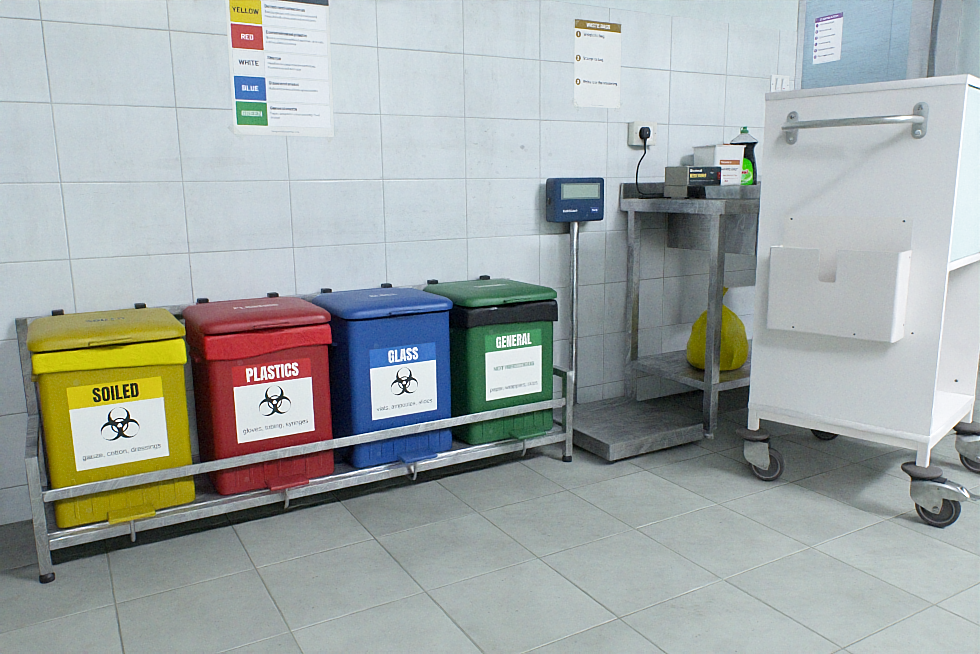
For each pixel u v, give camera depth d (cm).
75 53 195.1
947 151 180.9
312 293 234.8
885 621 154.1
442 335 218.2
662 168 297.5
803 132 202.9
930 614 156.3
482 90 253.7
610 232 289.9
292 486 192.0
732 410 297.0
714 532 194.1
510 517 204.5
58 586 172.0
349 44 229.5
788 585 168.2
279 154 224.4
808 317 200.7
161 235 212.1
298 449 199.1
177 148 210.5
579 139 276.1
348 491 223.3
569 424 242.1
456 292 229.0
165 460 185.8
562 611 159.3
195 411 224.4
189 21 206.9
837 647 145.7
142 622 157.4
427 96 244.4
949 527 195.1
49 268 199.9
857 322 192.5
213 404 190.1
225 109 215.1
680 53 292.8
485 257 264.6
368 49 232.4
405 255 249.5
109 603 164.7
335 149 232.4
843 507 207.8
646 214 297.3
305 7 221.2
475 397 227.1
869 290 189.4
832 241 201.8
